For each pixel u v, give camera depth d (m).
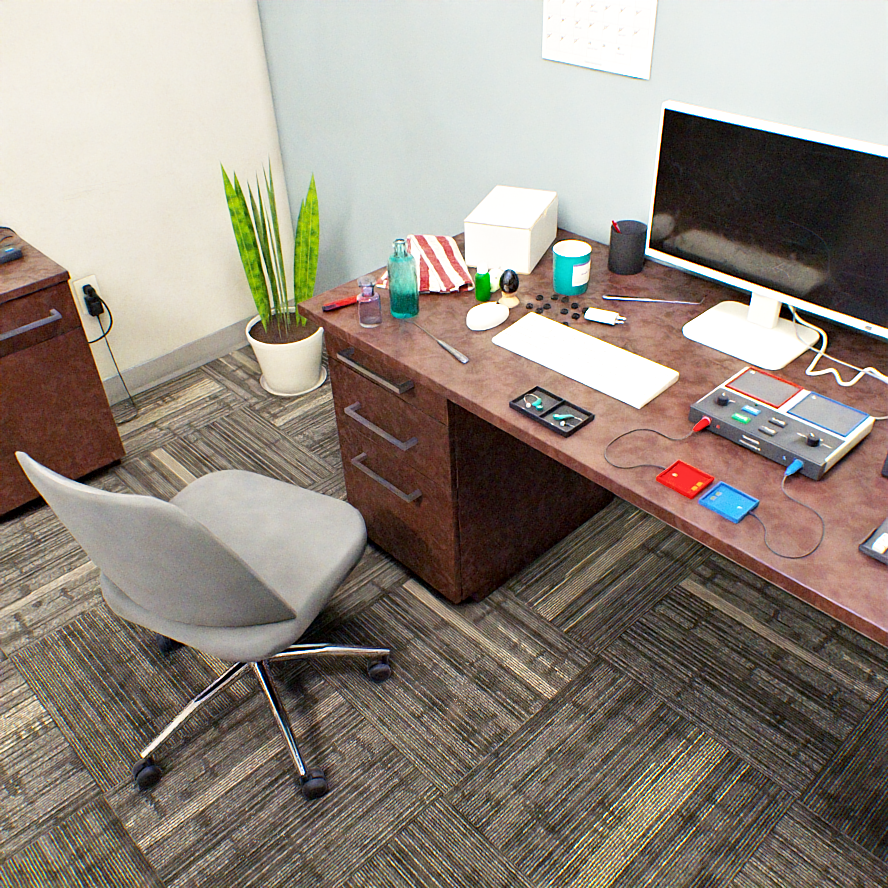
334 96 2.684
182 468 2.702
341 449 2.231
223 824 1.773
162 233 2.870
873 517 1.335
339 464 2.686
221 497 1.858
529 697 1.982
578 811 1.763
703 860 1.677
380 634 2.145
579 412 1.578
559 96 2.056
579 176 2.116
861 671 2.005
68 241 2.671
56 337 2.343
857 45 1.540
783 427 1.462
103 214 2.710
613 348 1.717
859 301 1.555
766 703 1.946
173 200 2.848
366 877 1.676
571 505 2.334
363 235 2.898
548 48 2.014
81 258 2.720
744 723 1.908
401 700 1.989
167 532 1.338
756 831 1.718
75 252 2.700
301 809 1.791
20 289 2.216
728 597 2.195
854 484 1.397
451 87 2.302
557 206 2.135
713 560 2.299
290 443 2.782
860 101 1.575
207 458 2.737
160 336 3.026
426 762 1.863
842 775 1.805
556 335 1.766
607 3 1.853
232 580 1.444
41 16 2.372
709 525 1.335
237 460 2.723
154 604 1.546
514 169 2.264
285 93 2.869
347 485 2.299
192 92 2.742
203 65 2.730
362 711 1.970
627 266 1.987
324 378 3.051
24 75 2.402
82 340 2.397
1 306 2.212
